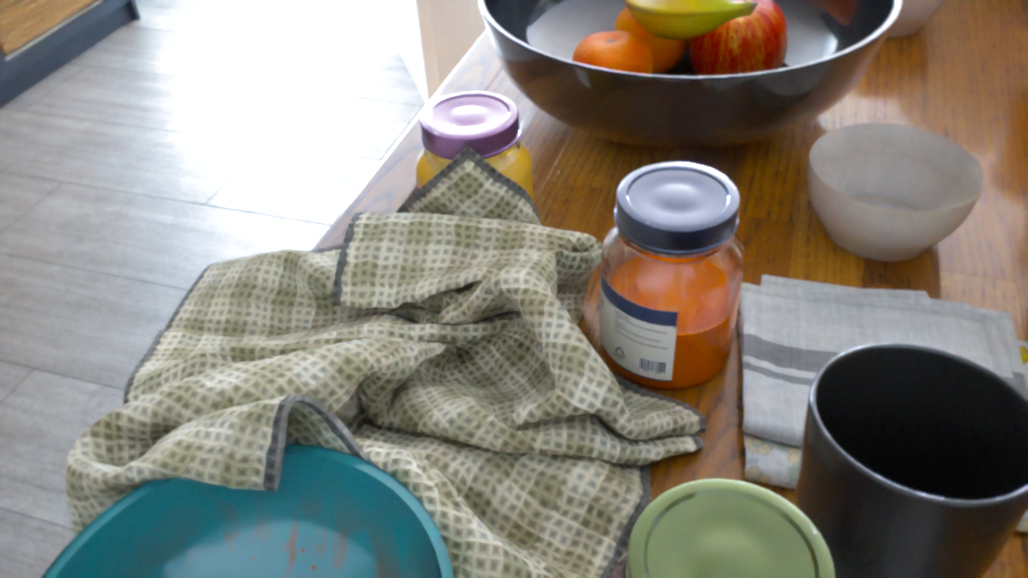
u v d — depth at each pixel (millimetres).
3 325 1930
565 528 388
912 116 660
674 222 406
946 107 668
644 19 638
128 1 3139
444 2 2231
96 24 3031
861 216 502
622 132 576
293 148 2437
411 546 347
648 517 271
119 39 3065
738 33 646
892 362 349
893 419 363
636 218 408
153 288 2000
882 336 473
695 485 279
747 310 488
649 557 261
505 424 422
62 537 1498
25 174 2410
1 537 1504
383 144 2428
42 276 2057
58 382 1785
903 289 514
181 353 490
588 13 757
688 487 278
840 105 678
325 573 369
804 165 618
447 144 485
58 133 2576
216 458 341
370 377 425
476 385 467
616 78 538
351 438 354
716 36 653
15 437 1678
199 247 2110
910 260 534
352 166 2350
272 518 375
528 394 441
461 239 484
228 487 365
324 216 2180
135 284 2015
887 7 613
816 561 256
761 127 563
